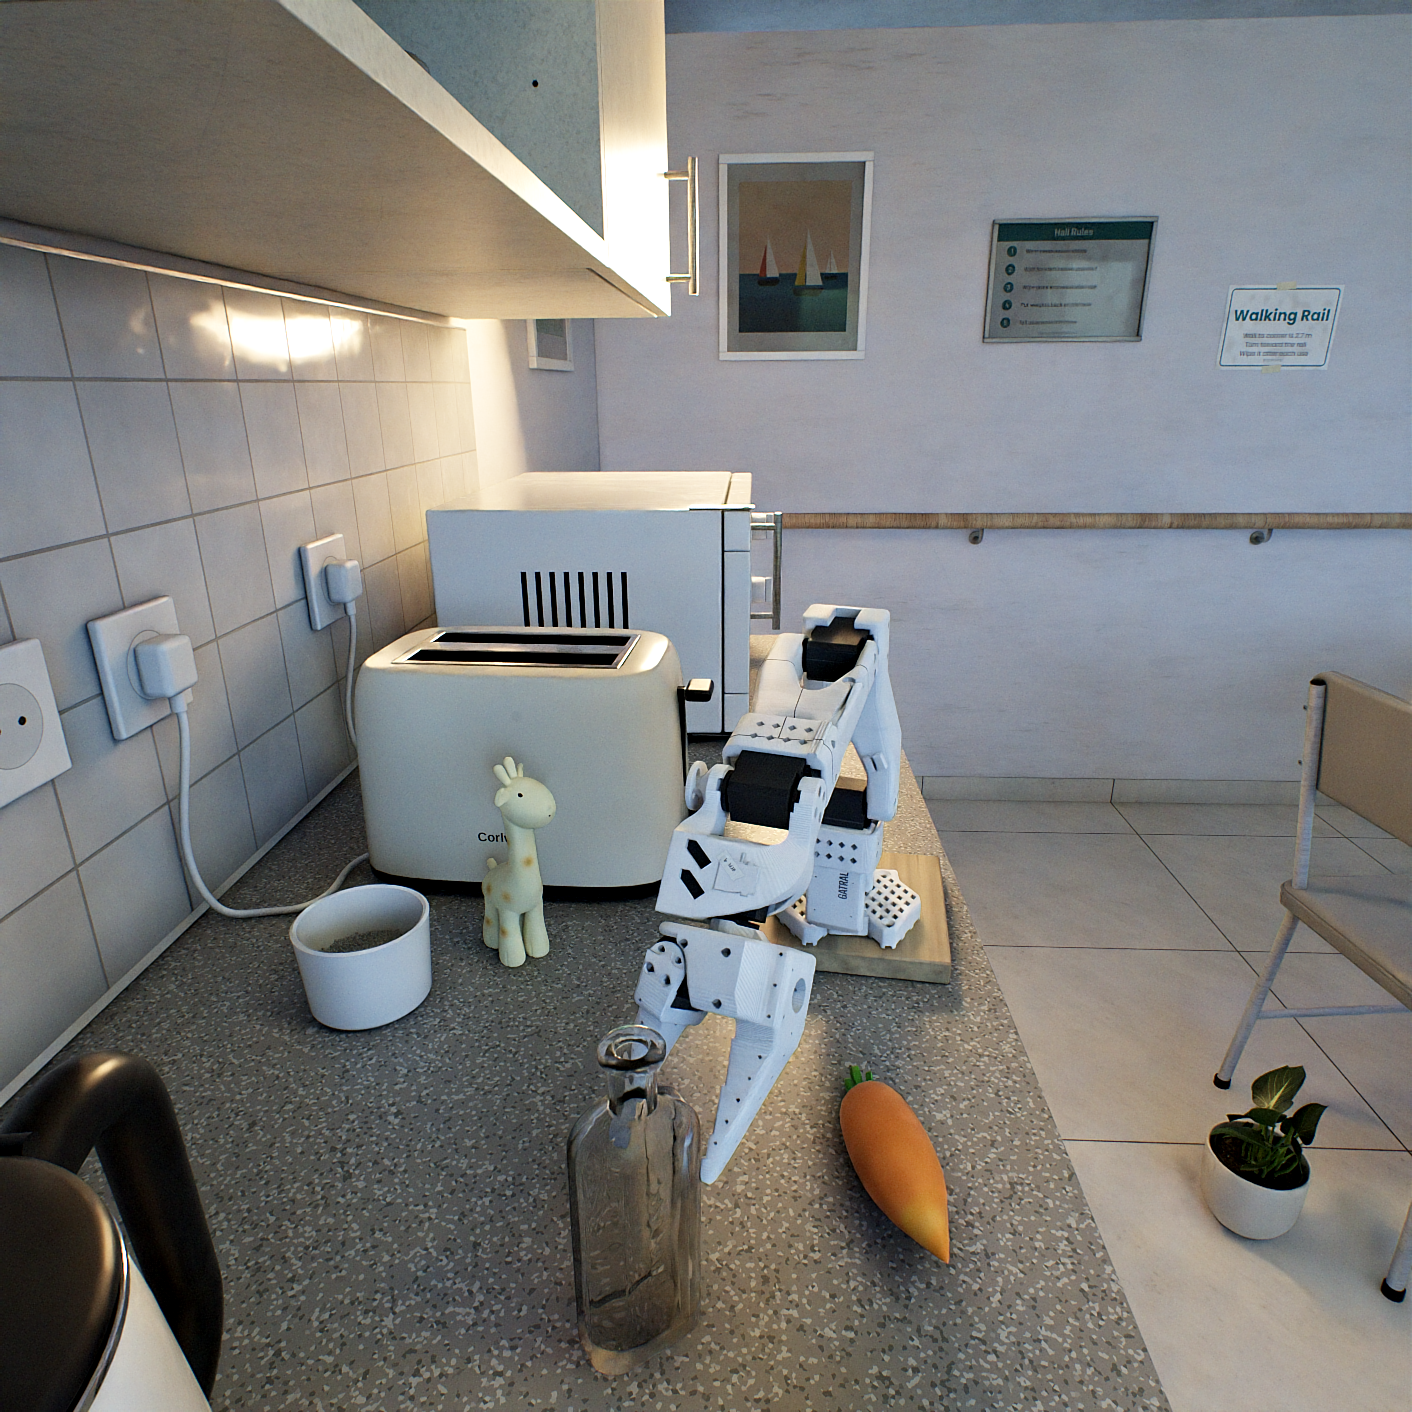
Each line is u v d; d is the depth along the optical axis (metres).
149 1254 0.313
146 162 0.406
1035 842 2.682
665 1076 0.557
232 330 0.771
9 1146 0.229
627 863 0.730
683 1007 0.415
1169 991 2.021
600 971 0.658
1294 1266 1.391
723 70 2.325
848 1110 0.490
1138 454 2.585
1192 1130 1.646
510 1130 0.518
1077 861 2.573
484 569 1.017
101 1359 0.184
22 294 0.550
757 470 2.652
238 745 0.786
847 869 0.603
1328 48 2.247
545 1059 0.572
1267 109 2.295
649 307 1.189
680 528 0.991
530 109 0.728
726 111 2.355
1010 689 2.835
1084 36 2.263
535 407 1.882
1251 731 2.841
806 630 0.552
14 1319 0.182
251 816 0.808
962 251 2.436
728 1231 0.455
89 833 0.610
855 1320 0.411
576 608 1.027
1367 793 1.370
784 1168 0.491
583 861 0.729
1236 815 2.839
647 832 0.727
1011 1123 0.520
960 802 2.942
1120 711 2.841
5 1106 0.538
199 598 0.729
